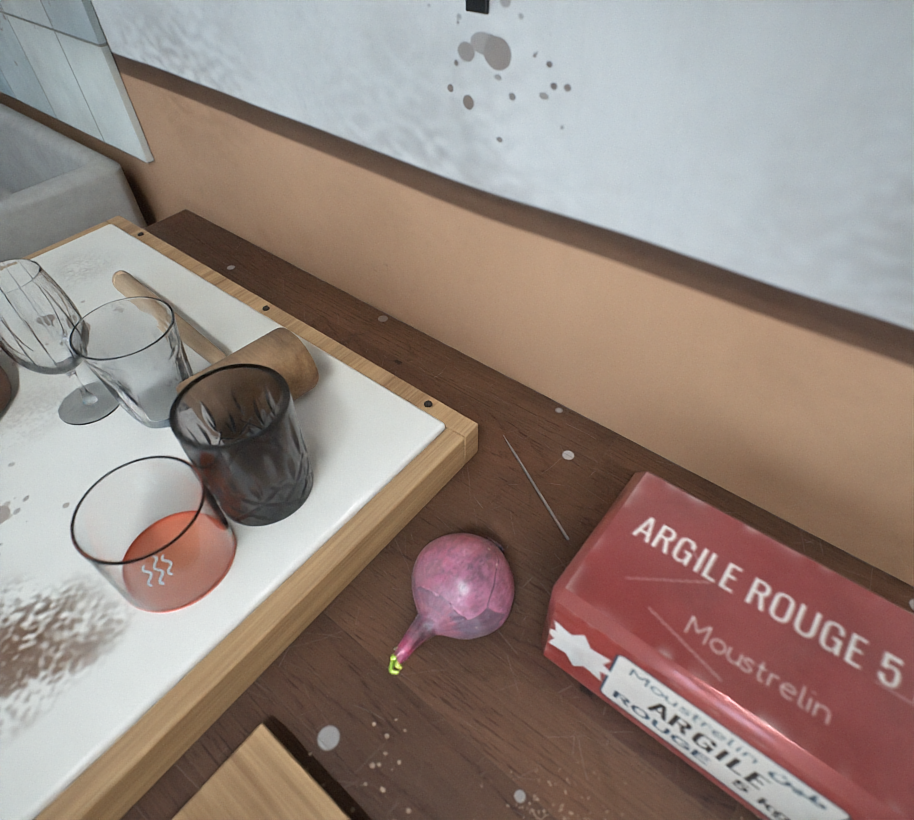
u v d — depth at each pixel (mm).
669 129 360
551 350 543
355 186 586
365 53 478
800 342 386
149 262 686
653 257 418
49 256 700
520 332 556
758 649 313
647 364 479
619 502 383
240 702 394
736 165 347
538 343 548
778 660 309
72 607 395
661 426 510
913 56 271
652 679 322
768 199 347
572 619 342
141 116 789
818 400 401
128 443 495
